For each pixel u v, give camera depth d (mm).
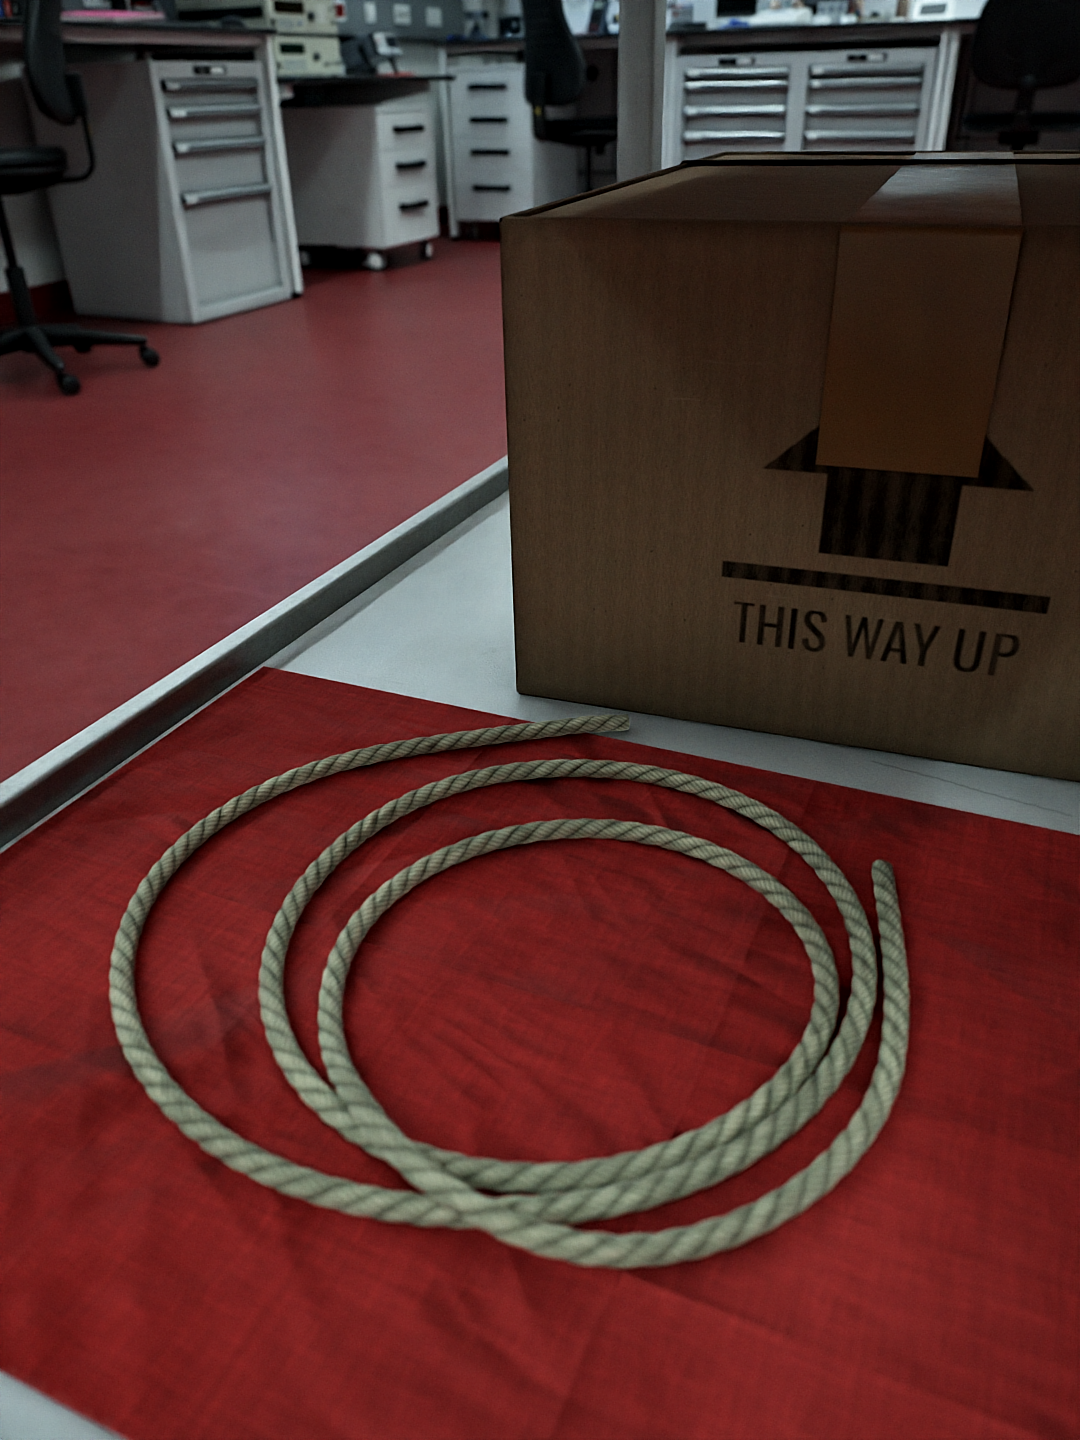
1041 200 368
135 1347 208
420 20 5700
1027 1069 261
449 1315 212
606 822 341
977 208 339
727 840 342
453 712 415
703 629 385
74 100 2889
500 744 394
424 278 4678
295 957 300
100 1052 272
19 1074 267
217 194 3818
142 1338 209
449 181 5624
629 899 318
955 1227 226
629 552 381
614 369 352
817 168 504
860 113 4703
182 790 373
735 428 347
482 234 5986
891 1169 238
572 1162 241
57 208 3882
